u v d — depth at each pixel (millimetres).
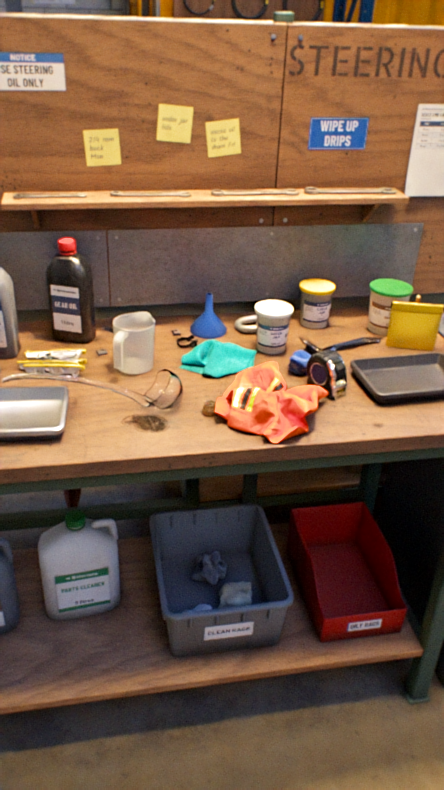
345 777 1681
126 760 1698
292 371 1533
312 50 1507
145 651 1732
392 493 2152
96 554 1723
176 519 1936
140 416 1361
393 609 1844
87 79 1457
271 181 1639
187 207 1635
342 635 1770
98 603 1804
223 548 2014
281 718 1809
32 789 1630
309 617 1843
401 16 5300
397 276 1830
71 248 1519
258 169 1619
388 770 1699
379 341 1678
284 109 1560
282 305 1592
